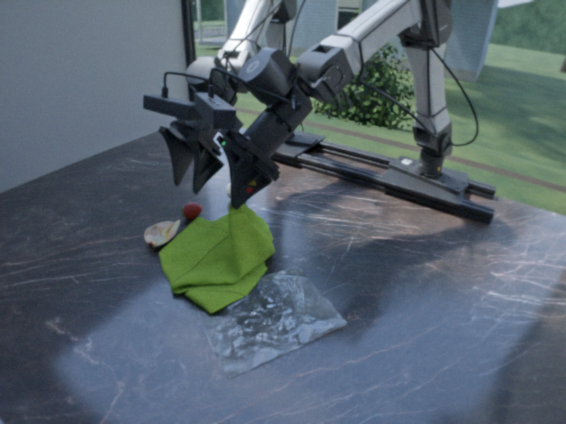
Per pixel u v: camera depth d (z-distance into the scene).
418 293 0.526
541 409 0.351
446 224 0.699
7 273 0.530
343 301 0.511
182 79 1.182
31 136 0.801
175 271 0.539
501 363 0.409
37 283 0.515
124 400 0.362
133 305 0.490
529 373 0.394
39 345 0.415
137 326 0.457
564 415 0.343
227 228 0.643
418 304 0.506
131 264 0.569
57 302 0.483
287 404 0.370
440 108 0.672
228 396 0.376
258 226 0.674
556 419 0.339
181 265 0.559
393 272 0.569
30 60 0.736
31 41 0.722
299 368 0.412
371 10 0.499
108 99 0.961
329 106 4.323
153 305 0.492
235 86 0.636
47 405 0.346
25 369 0.382
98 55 0.884
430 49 0.560
